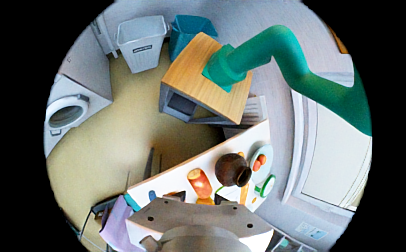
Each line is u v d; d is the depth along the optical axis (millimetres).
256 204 679
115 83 594
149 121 857
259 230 56
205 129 1168
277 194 795
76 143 391
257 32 359
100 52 246
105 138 628
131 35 336
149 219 59
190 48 244
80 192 363
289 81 154
